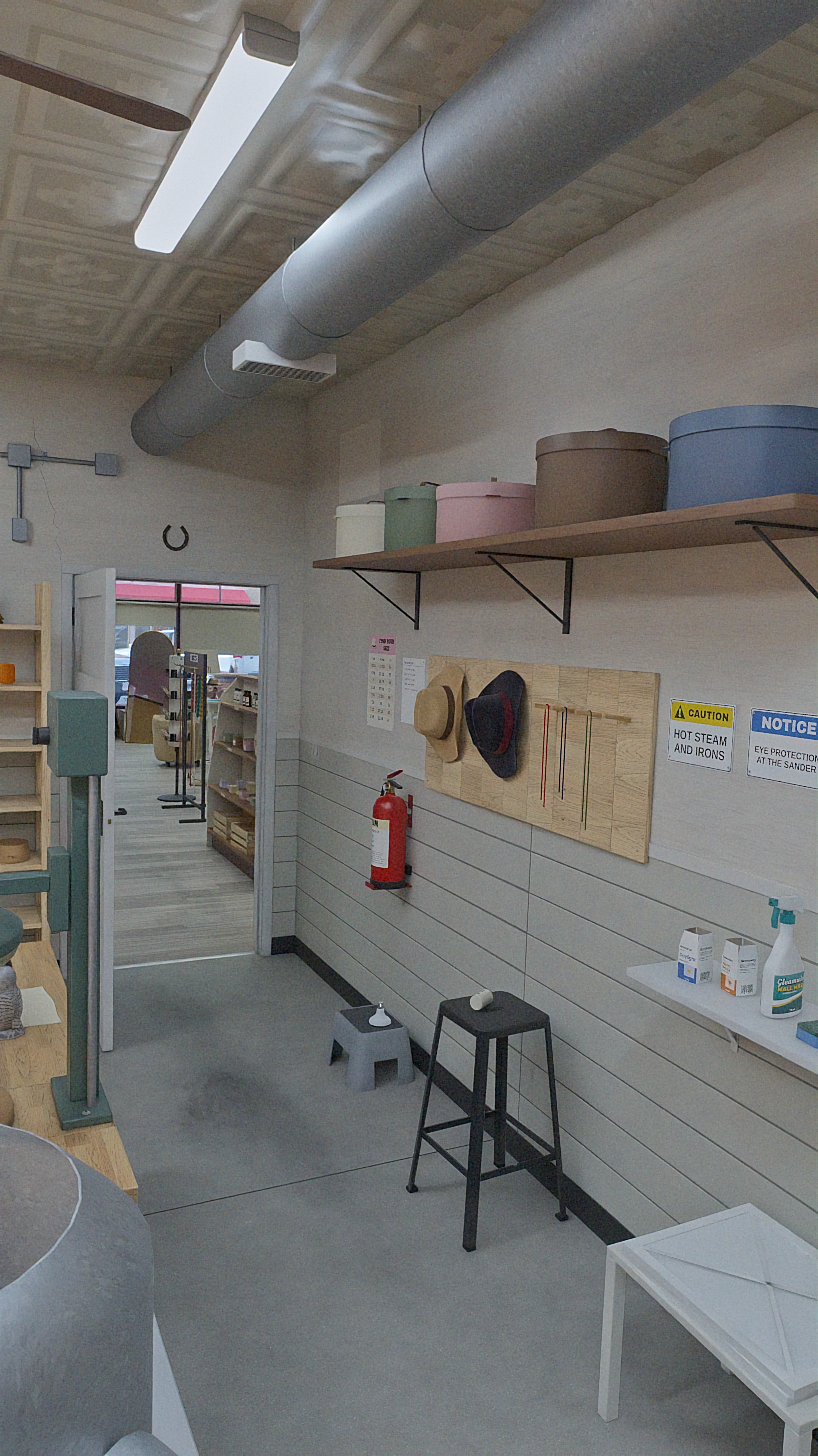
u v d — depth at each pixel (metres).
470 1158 2.991
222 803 8.305
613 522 2.323
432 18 1.993
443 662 3.926
